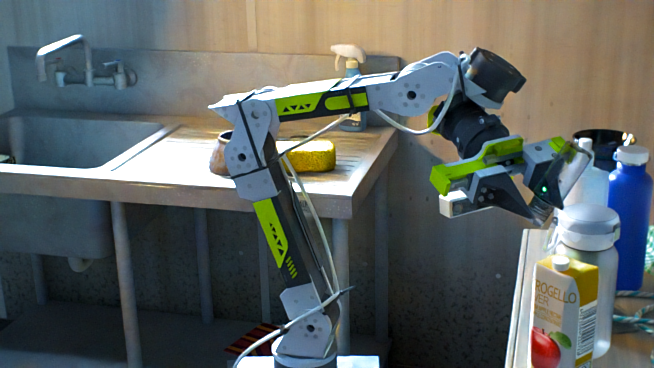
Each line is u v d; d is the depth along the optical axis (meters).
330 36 2.490
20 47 2.739
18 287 3.081
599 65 2.325
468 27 2.382
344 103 1.107
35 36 2.737
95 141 2.673
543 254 1.646
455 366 2.731
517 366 1.275
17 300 3.101
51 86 2.756
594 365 1.273
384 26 2.441
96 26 2.671
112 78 2.619
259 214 1.191
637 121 2.347
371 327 2.764
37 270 2.937
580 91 2.360
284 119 1.137
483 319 2.654
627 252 1.458
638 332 1.361
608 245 1.229
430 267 2.644
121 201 2.142
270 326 2.797
